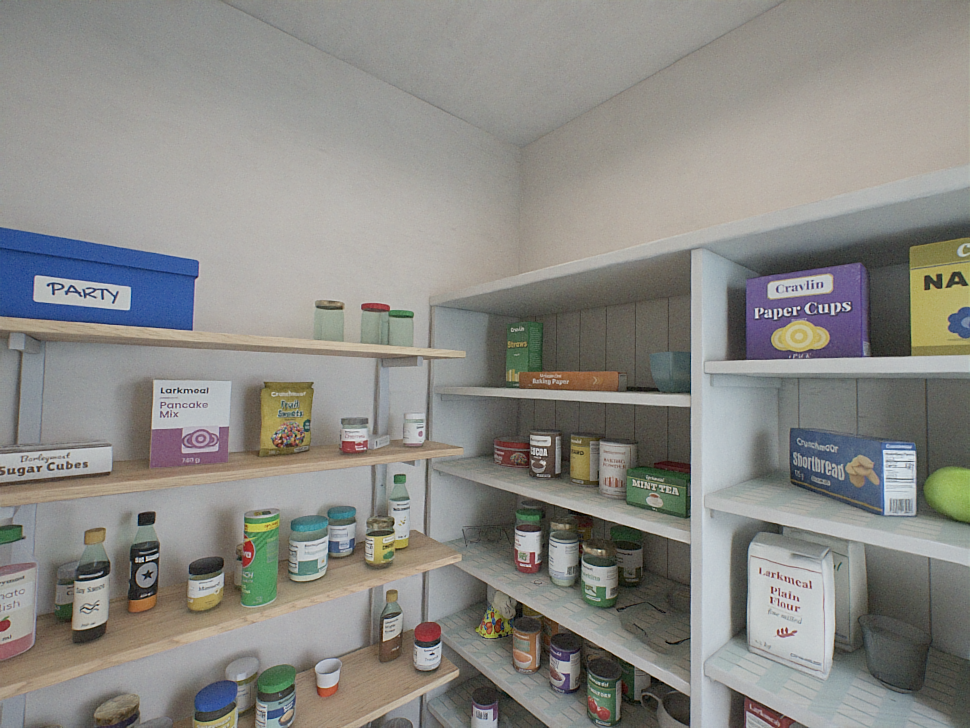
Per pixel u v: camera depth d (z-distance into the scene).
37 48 0.882
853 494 0.704
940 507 0.635
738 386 0.851
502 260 1.679
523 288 1.145
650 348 1.258
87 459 0.761
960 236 0.700
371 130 1.342
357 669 1.161
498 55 1.258
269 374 1.147
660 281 1.040
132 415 0.968
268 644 1.135
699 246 0.775
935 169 0.853
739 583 0.855
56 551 0.888
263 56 1.150
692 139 1.222
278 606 0.890
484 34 1.183
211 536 1.058
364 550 1.191
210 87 1.073
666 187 1.275
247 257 1.118
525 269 1.705
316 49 1.239
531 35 1.184
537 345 1.337
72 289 0.716
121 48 0.966
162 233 1.007
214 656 1.058
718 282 0.817
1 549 0.840
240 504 1.099
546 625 1.238
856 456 0.700
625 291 1.159
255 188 1.133
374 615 1.279
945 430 0.806
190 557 1.031
